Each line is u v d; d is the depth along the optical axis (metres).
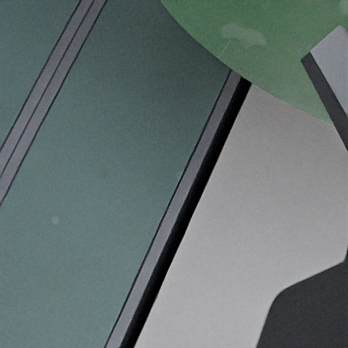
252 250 1.597
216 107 1.671
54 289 1.528
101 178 1.600
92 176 1.599
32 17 1.677
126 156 1.619
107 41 1.682
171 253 1.857
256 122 1.672
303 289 0.063
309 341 0.057
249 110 1.677
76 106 1.635
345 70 0.105
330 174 1.660
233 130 1.661
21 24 1.670
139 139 1.632
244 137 1.660
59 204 1.575
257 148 1.657
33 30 1.669
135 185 1.605
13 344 1.489
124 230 1.577
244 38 0.395
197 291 1.561
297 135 1.675
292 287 0.065
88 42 1.677
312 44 0.375
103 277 1.546
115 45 1.682
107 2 1.707
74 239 1.560
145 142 1.632
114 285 1.545
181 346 1.528
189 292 1.559
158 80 1.672
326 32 0.362
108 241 1.567
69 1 1.697
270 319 0.063
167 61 1.686
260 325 1.557
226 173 1.634
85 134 1.621
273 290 1.580
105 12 1.700
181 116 1.656
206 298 1.559
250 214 1.617
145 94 1.660
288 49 0.388
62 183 1.587
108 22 1.695
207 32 0.404
